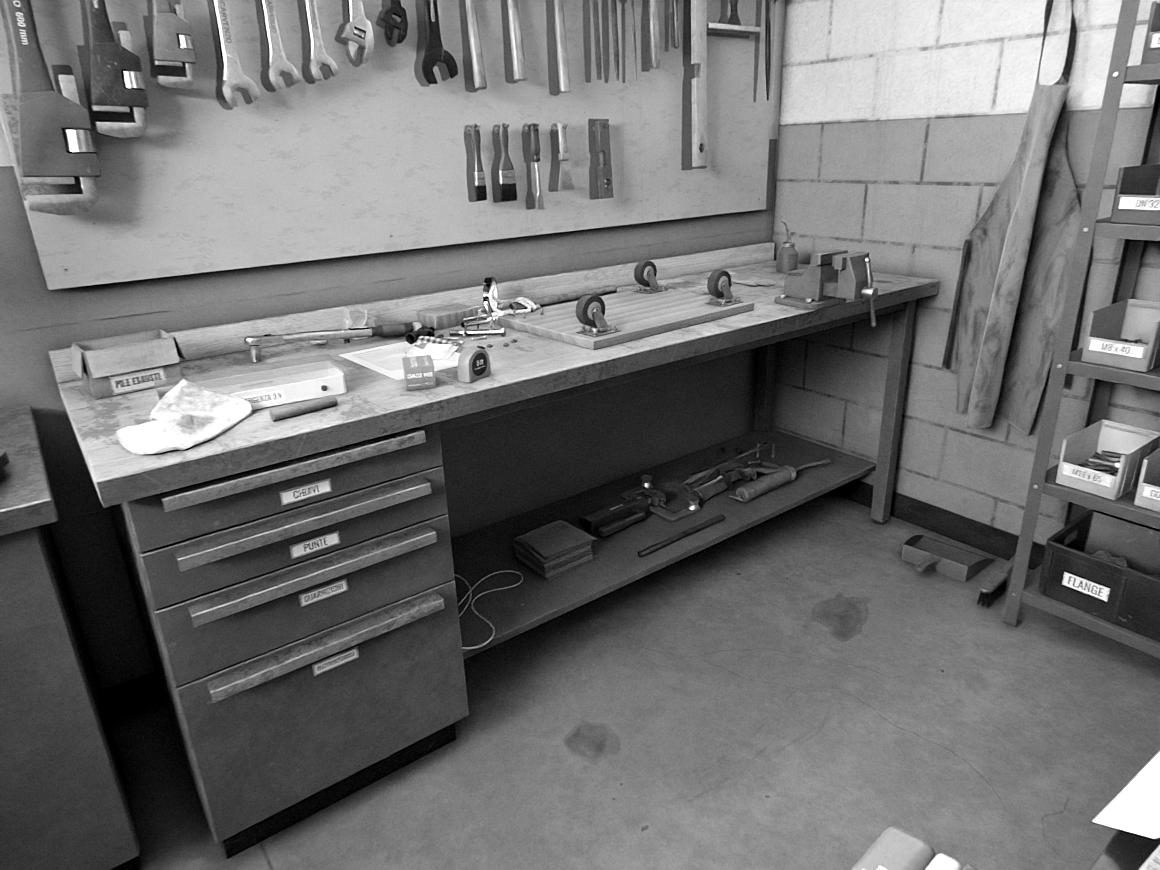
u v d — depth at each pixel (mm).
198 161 1713
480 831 1604
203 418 1358
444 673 1701
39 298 1631
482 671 2093
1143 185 1857
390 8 1834
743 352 3089
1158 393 2094
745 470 2680
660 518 2455
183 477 1226
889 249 2626
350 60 1852
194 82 1669
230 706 1412
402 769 1771
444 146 2054
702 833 1582
